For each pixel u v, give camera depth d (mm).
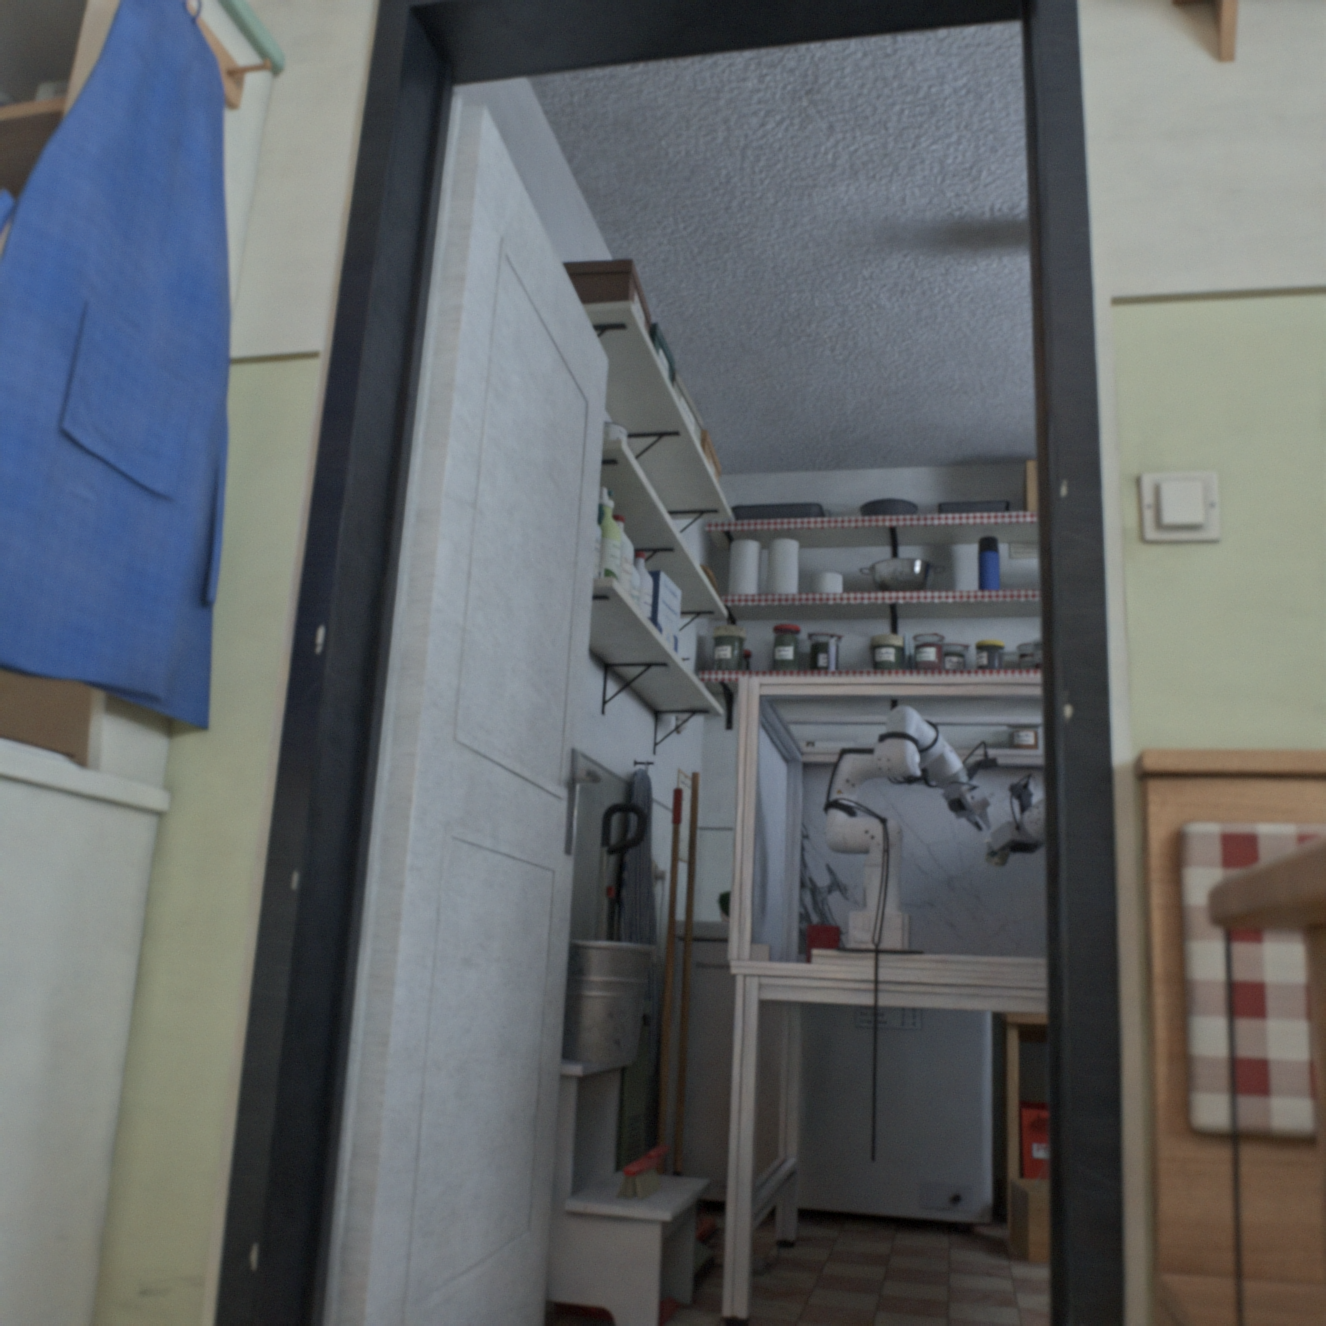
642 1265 2322
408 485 1760
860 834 2675
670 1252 2628
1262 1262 1118
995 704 4405
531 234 2199
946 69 2627
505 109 2599
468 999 1901
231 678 1561
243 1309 1353
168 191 1447
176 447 1454
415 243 1782
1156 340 1397
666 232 3280
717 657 4428
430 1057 1738
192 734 1555
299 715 1516
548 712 2320
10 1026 1283
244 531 1610
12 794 1291
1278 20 1460
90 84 1324
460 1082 1866
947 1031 3597
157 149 1417
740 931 2628
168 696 1475
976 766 3002
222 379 1557
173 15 1462
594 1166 2707
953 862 3407
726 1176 3636
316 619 1543
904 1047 3613
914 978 2519
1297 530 1311
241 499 1624
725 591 4738
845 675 4286
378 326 1667
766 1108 3658
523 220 2152
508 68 1874
